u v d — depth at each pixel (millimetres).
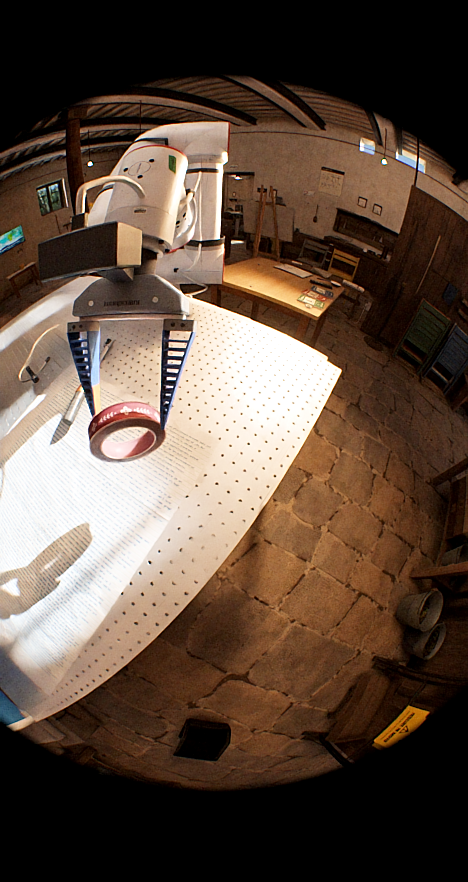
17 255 3066
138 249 118
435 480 1216
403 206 1396
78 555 295
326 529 1140
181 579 291
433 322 1388
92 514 335
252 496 363
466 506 757
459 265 738
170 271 517
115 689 567
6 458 378
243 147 1929
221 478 379
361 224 2389
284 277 1244
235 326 617
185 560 307
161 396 232
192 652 776
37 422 431
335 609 876
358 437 1466
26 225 2567
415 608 636
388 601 843
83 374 228
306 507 1210
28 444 400
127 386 485
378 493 1238
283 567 1034
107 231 82
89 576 279
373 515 1164
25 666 135
